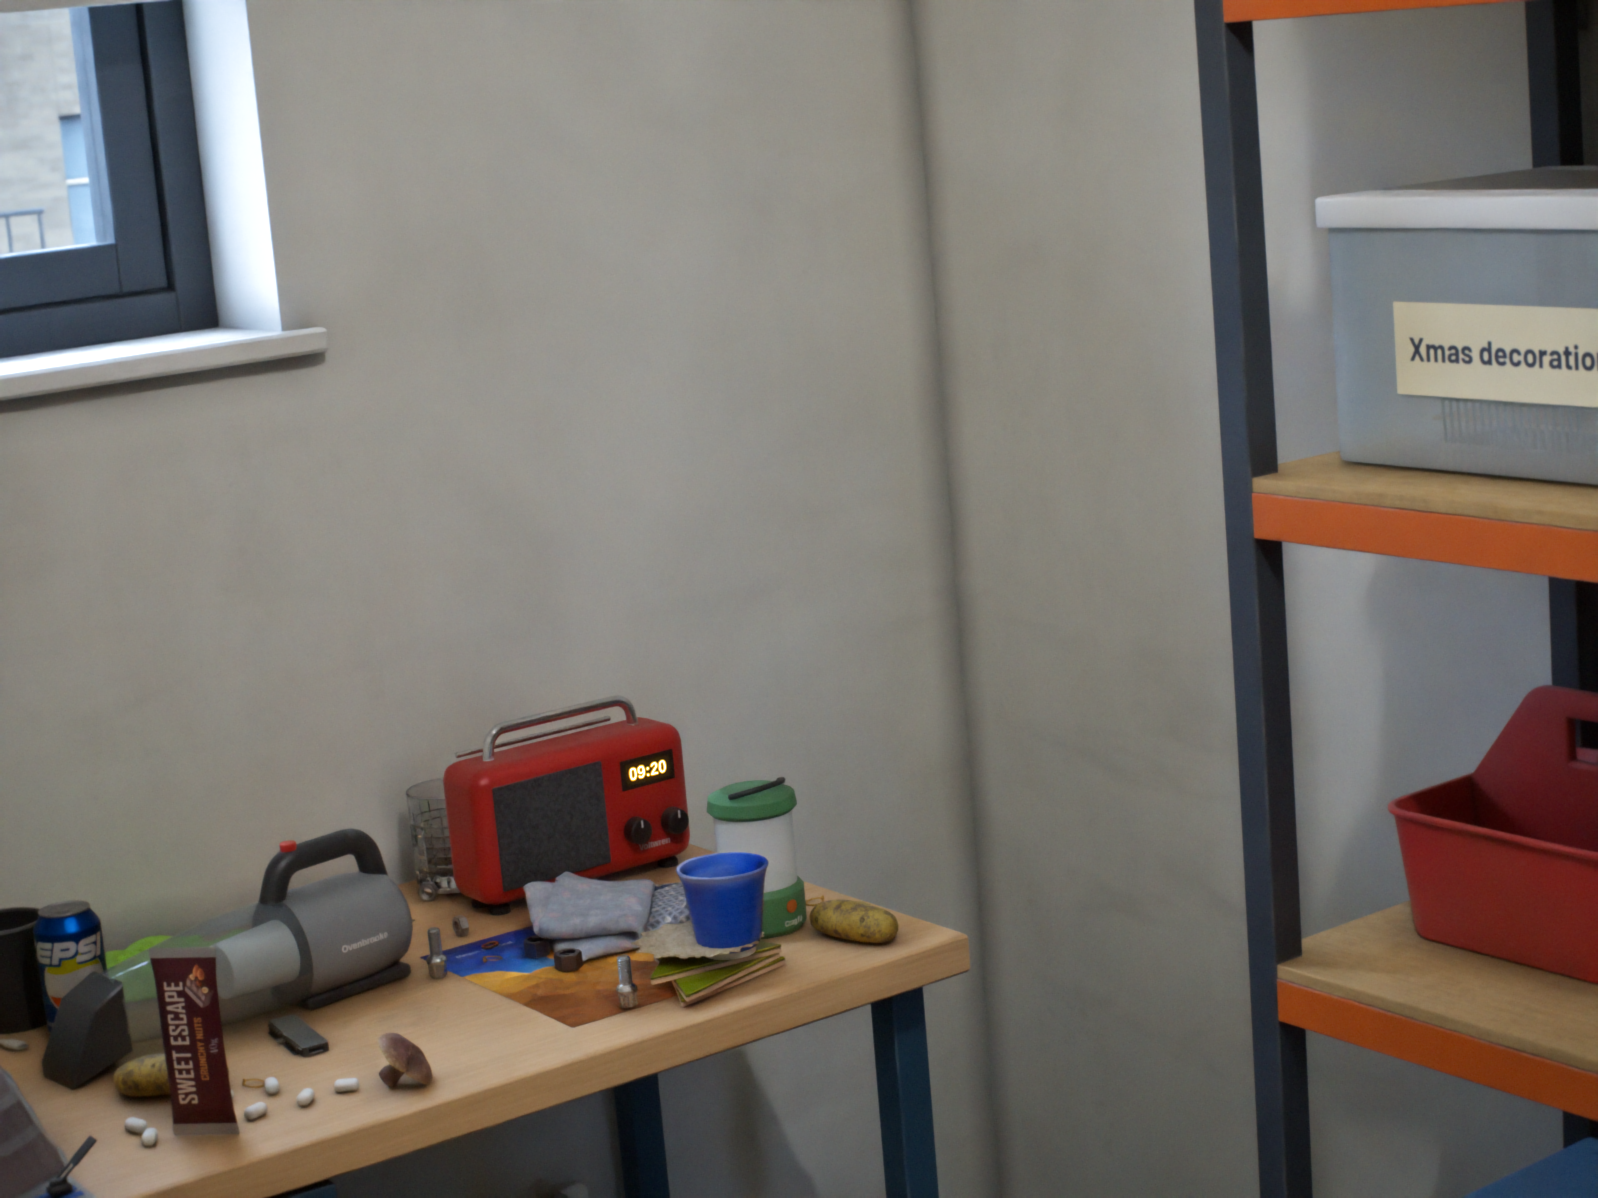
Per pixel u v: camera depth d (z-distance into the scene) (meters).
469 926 2.836
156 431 2.817
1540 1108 2.792
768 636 3.287
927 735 3.443
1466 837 2.339
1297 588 2.953
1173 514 3.093
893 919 2.662
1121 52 3.028
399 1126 2.332
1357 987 2.314
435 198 2.973
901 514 3.383
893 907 3.440
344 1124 2.317
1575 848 2.242
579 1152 3.207
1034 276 3.216
